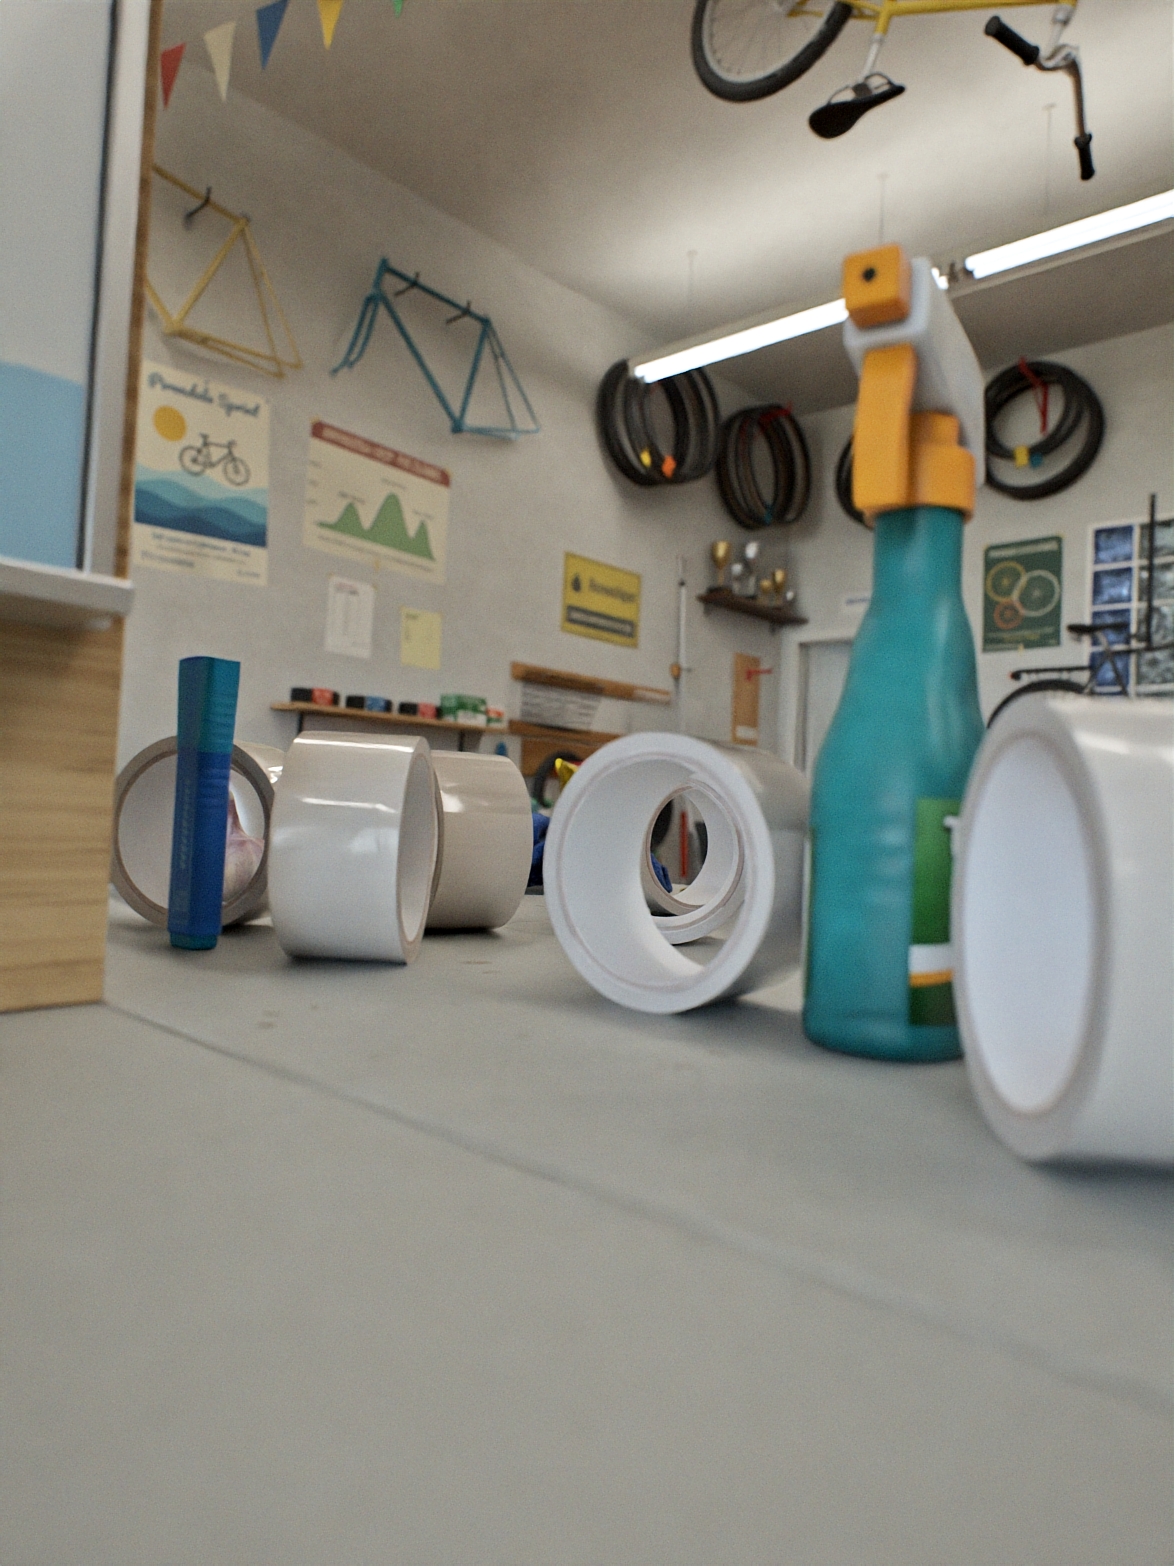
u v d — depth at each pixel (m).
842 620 6.250
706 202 4.292
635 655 5.451
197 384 3.645
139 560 3.498
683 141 3.912
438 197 4.346
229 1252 0.148
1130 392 5.228
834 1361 0.126
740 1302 0.140
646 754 0.352
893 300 0.277
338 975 0.388
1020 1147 0.208
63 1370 0.116
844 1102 0.244
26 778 0.300
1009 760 0.233
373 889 0.386
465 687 4.584
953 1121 0.232
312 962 0.416
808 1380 0.121
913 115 3.709
